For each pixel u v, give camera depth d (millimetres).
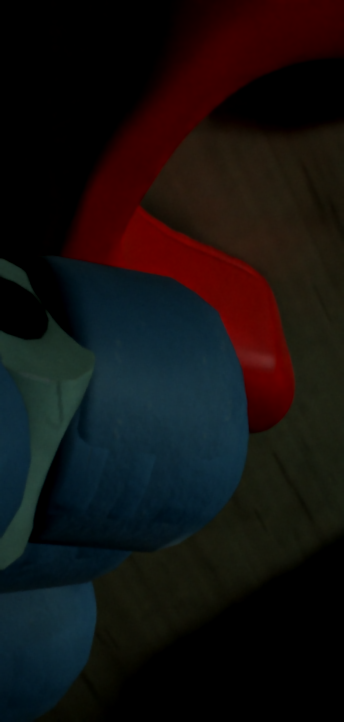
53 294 107
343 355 257
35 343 104
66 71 209
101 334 107
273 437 266
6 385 100
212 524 276
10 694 139
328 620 291
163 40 200
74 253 213
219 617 289
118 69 203
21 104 217
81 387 104
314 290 250
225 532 277
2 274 108
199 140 233
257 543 279
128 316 109
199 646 293
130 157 205
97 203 208
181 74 200
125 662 294
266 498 273
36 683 140
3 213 237
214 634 291
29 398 102
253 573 283
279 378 244
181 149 234
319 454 269
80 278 108
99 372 106
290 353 256
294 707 304
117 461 107
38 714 144
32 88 215
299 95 230
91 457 106
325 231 244
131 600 285
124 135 203
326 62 227
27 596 138
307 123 233
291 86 229
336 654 297
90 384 106
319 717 306
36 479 105
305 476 271
